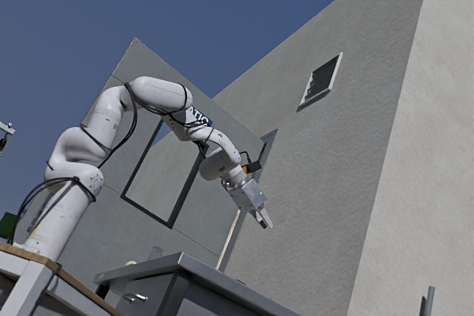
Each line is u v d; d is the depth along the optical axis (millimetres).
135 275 1617
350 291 1664
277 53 3898
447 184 2049
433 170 2030
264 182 2756
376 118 2121
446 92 2225
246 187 1674
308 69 3129
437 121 2134
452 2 2461
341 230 1895
